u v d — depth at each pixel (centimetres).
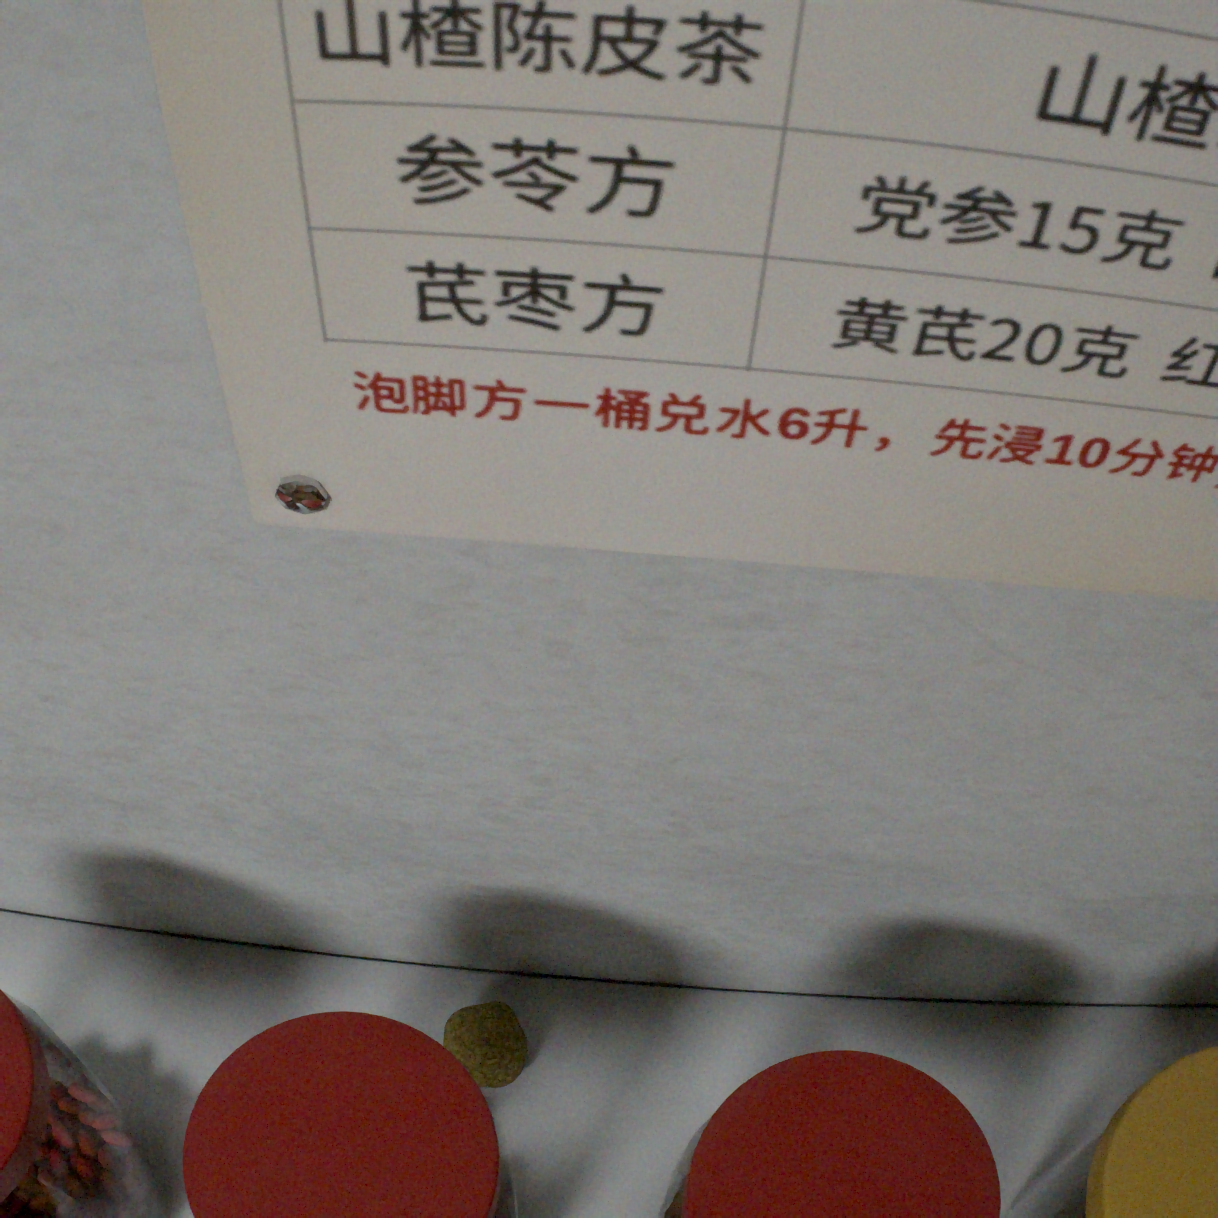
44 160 24.3
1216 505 28.9
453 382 27.9
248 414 29.1
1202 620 33.0
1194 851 43.0
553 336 26.7
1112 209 23.0
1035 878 45.1
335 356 27.5
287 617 35.9
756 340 26.4
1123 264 23.9
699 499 30.3
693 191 23.6
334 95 22.4
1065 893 46.0
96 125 23.6
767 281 25.1
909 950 50.6
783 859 45.0
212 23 21.3
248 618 36.1
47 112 23.4
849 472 29.2
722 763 40.2
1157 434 27.3
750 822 43.0
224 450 30.7
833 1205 35.1
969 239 23.9
